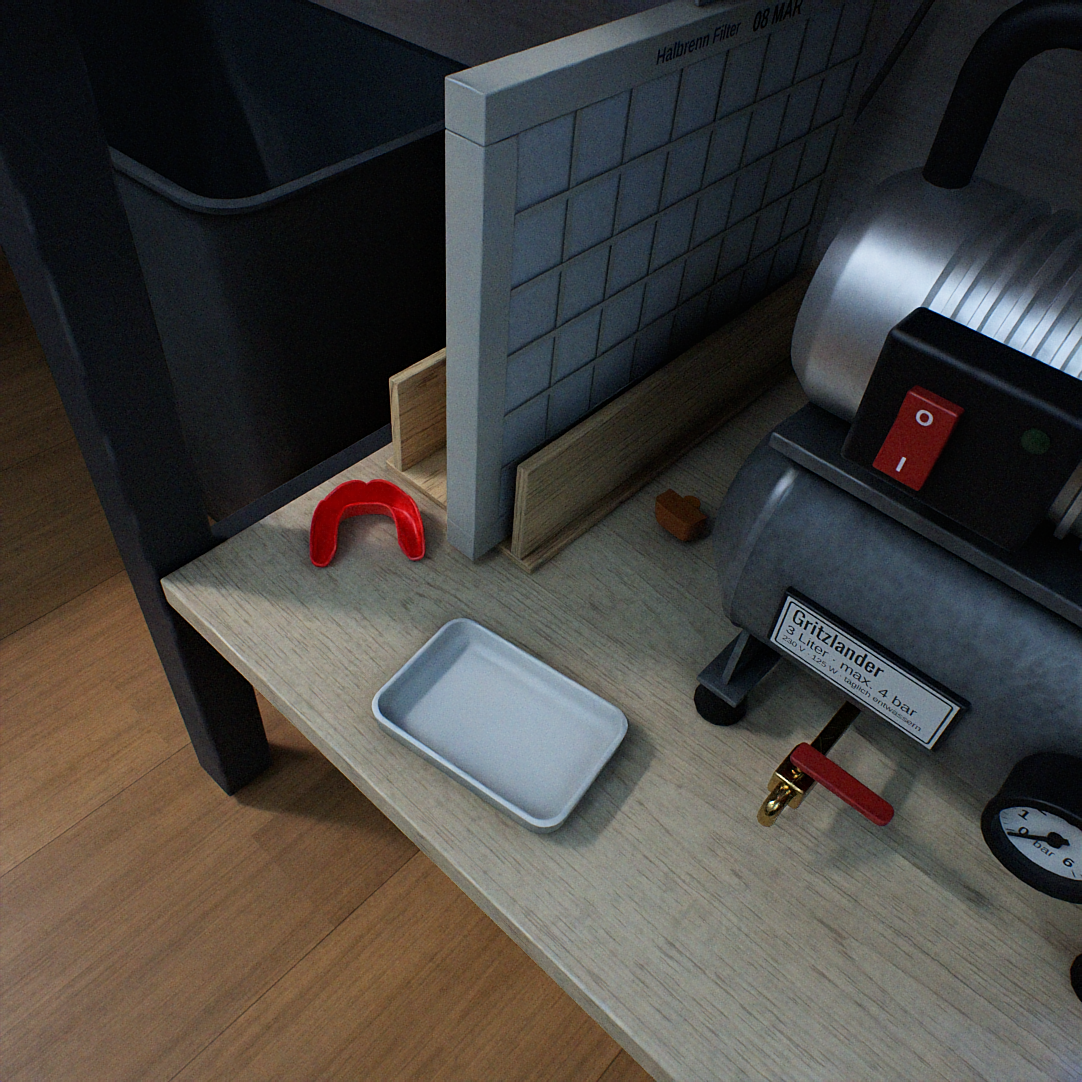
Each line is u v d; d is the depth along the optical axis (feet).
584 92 1.267
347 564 1.747
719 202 1.732
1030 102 2.217
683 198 1.627
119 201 1.266
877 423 1.005
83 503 2.958
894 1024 1.257
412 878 2.209
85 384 1.380
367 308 2.328
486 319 1.374
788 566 1.246
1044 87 2.182
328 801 2.328
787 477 1.247
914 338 0.931
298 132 2.920
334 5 3.691
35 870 2.162
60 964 2.027
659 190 1.554
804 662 1.290
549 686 1.567
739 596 1.325
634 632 1.684
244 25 2.831
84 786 2.311
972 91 0.952
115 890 2.143
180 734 2.426
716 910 1.347
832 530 1.213
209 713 2.035
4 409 3.233
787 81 1.682
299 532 1.793
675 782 1.483
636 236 1.577
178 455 1.580
